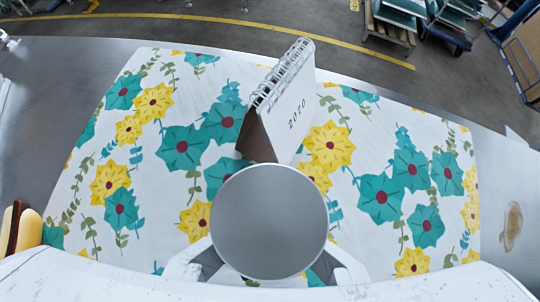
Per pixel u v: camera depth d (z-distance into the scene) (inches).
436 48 68.27
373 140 11.12
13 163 9.08
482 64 68.94
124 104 11.23
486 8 96.32
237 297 2.03
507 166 11.09
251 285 8.02
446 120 12.14
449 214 9.58
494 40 79.72
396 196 9.91
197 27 63.01
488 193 10.19
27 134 10.00
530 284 7.72
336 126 11.32
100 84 11.85
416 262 8.57
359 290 2.17
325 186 9.97
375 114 11.83
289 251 2.42
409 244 8.93
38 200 8.43
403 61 62.25
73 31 63.92
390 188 10.07
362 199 9.79
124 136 10.39
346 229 9.19
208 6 68.59
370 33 60.03
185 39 60.36
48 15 71.27
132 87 11.76
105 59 12.83
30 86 11.70
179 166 9.94
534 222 9.40
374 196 9.87
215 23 64.05
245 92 11.88
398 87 57.02
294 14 68.04
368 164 10.54
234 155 10.34
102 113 10.91
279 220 2.56
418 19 76.20
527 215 9.61
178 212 9.06
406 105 12.31
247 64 12.78
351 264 2.92
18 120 10.38
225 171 9.99
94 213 8.59
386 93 12.61
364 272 2.75
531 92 59.80
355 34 65.68
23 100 11.12
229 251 2.38
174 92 11.69
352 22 68.73
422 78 59.85
